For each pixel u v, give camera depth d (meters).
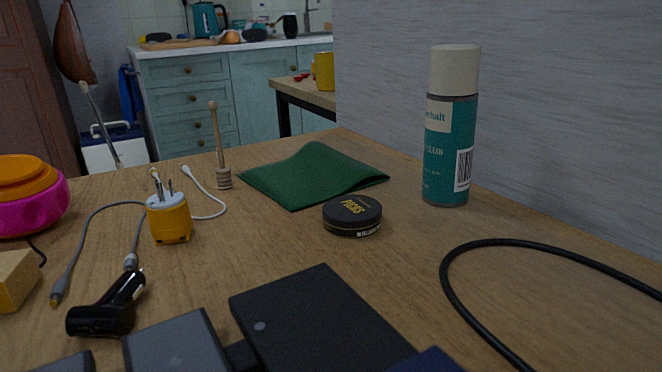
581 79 0.381
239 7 2.727
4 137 1.881
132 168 0.613
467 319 0.287
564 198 0.424
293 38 2.384
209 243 0.405
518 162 0.464
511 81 0.448
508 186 0.484
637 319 0.286
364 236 0.403
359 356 0.223
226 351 0.247
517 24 0.426
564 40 0.387
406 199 0.476
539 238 0.387
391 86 0.638
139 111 2.653
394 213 0.446
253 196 0.502
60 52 2.009
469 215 0.434
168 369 0.218
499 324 0.288
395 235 0.404
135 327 0.301
